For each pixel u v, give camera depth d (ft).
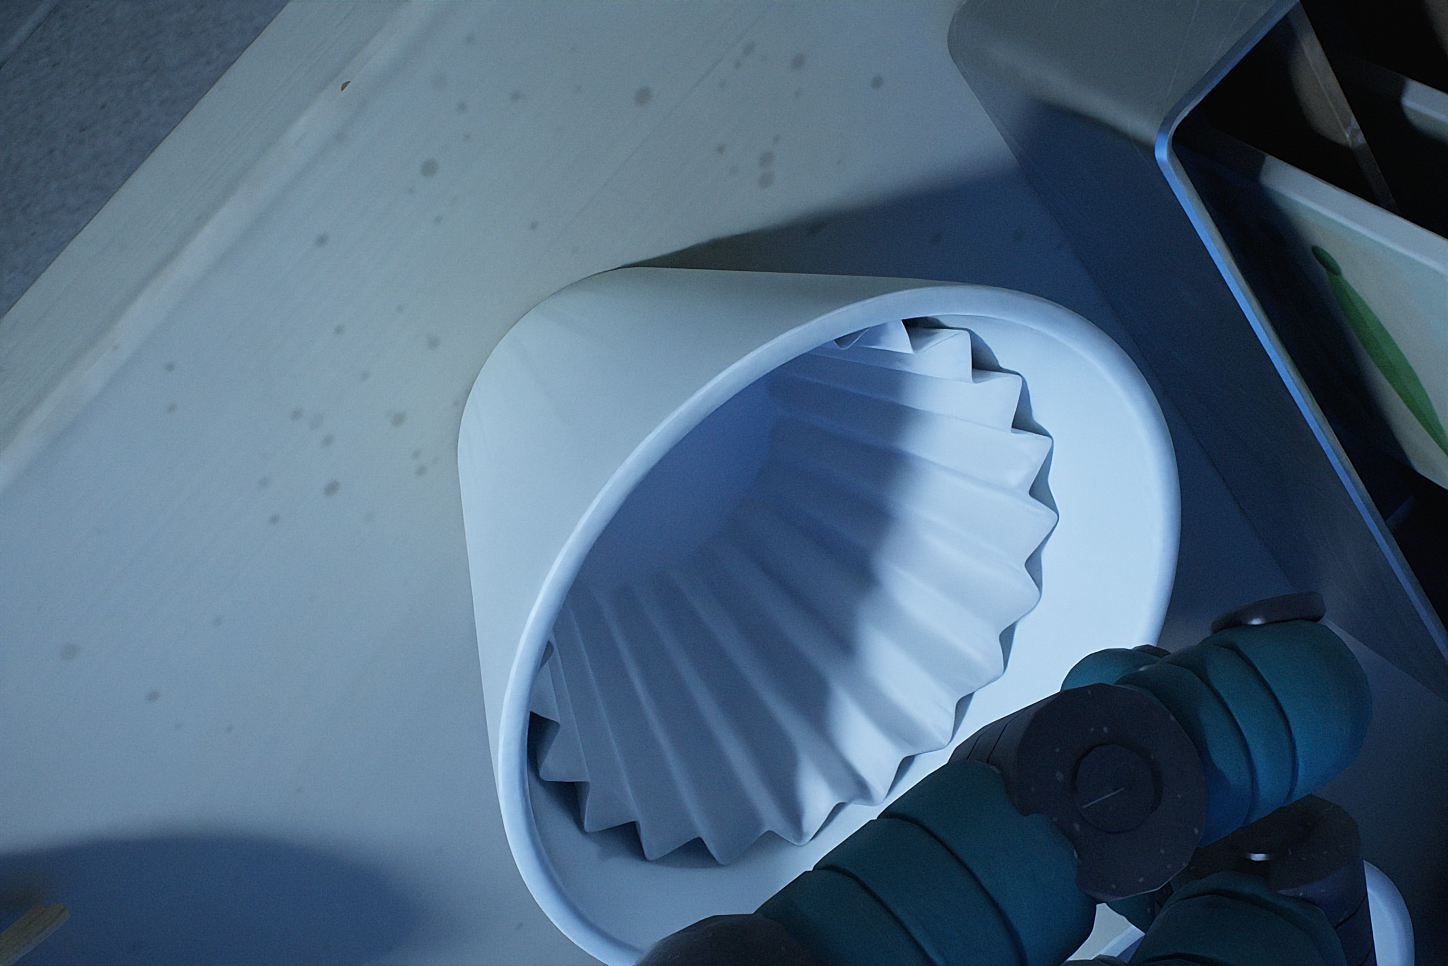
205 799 1.091
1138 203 1.047
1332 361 1.182
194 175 0.987
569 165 1.028
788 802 1.052
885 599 1.092
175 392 0.978
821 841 1.045
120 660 1.028
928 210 1.154
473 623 1.126
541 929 1.256
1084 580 1.028
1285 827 0.601
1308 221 1.040
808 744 1.064
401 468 1.059
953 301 0.852
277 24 1.019
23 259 1.395
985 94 1.105
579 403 0.891
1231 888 0.581
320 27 0.992
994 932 0.516
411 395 1.042
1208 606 1.435
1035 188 1.172
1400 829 1.689
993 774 0.537
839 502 1.106
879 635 1.076
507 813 0.858
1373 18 1.202
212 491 1.011
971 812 0.529
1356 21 1.221
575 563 0.815
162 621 1.030
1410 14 1.163
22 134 1.502
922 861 0.520
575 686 1.029
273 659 1.072
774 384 1.104
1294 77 1.068
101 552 0.996
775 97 1.070
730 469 1.122
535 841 0.873
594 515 0.810
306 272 0.983
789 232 1.113
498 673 0.848
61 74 1.517
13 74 1.568
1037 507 1.026
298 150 0.956
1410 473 1.435
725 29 1.037
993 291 0.862
